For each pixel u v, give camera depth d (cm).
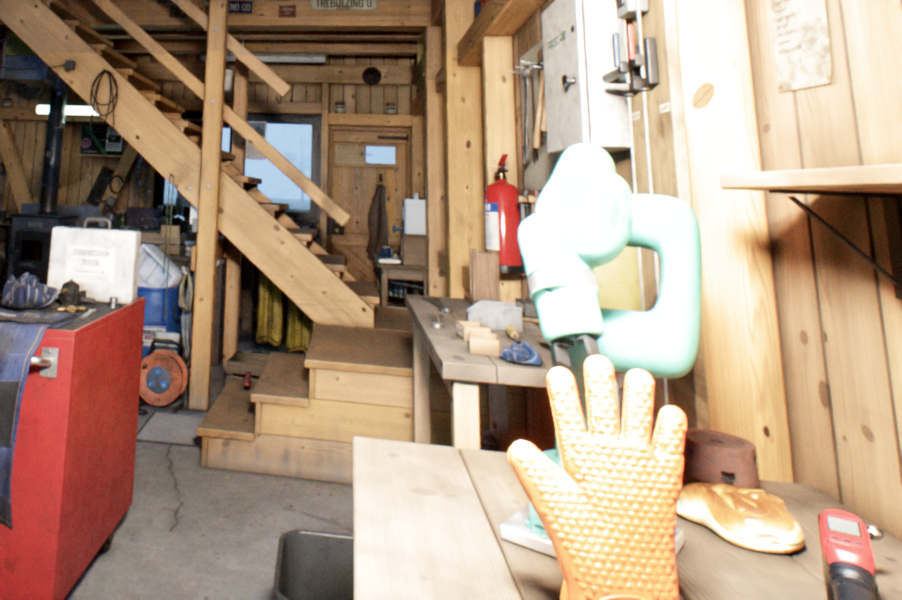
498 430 275.5
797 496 111.9
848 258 110.3
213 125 452.6
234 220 450.5
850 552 75.8
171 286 493.9
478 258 279.3
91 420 219.8
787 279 125.4
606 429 74.2
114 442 241.6
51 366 204.7
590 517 72.6
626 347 91.7
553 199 97.4
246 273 681.6
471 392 176.8
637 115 150.5
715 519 96.9
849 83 110.6
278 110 766.9
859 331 107.7
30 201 801.0
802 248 121.3
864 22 107.4
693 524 100.2
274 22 569.8
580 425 74.8
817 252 117.6
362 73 758.9
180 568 244.2
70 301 258.3
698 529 98.7
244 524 278.8
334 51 700.5
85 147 809.1
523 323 239.3
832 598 79.1
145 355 477.0
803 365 120.7
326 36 634.2
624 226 87.9
